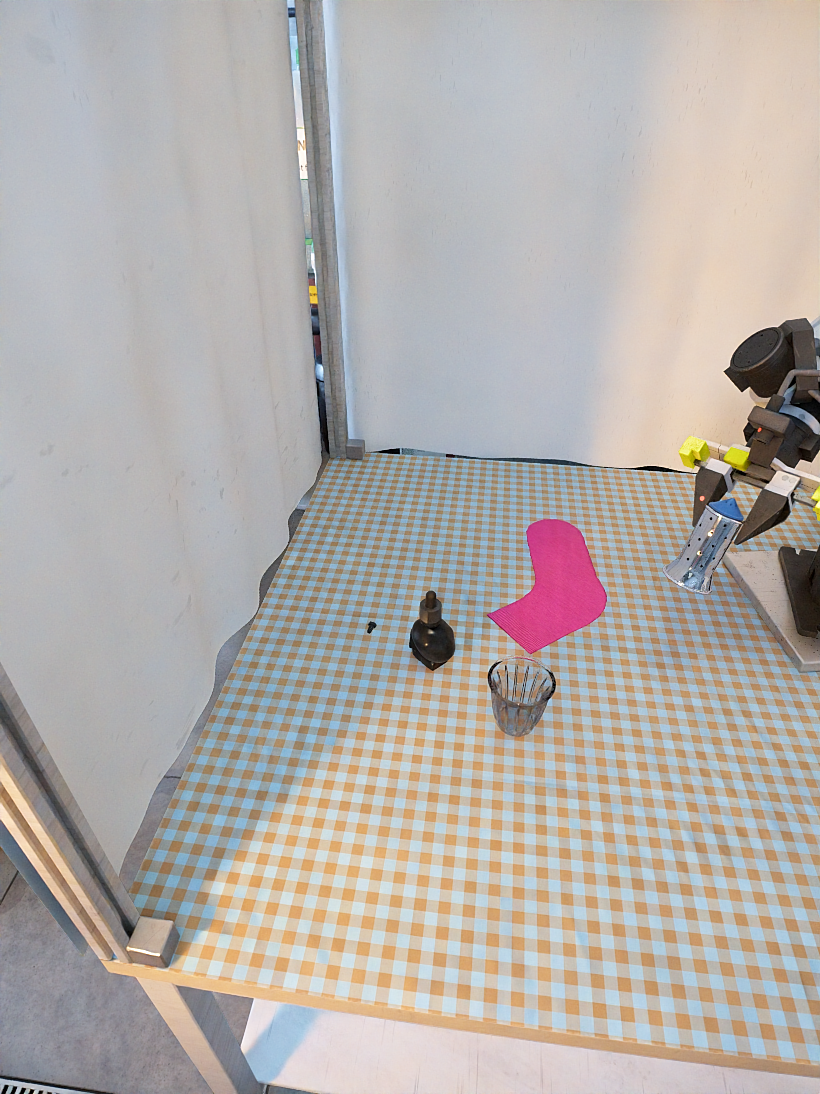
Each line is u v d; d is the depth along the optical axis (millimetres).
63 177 424
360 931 544
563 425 1140
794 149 852
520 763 675
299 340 968
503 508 1054
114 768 567
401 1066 871
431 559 949
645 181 897
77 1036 1086
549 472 1144
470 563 941
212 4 600
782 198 887
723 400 1064
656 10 789
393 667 782
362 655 798
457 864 590
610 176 906
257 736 703
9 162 380
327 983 513
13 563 423
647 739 698
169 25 546
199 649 706
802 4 766
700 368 1043
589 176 909
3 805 388
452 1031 904
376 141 917
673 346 1030
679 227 921
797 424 667
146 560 582
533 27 810
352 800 642
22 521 429
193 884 575
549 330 1042
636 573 922
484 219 950
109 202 497
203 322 643
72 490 476
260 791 650
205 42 599
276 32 771
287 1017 918
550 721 718
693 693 748
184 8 564
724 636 821
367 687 757
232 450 749
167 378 615
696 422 1092
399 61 863
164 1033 1092
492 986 511
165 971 520
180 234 584
